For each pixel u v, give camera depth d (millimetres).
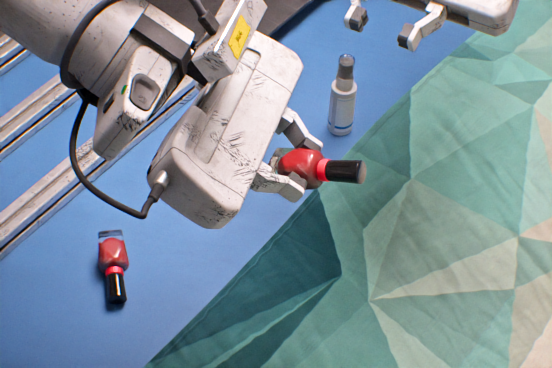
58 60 973
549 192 1419
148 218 1369
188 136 952
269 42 1068
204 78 980
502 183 1426
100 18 956
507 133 1485
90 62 963
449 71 1561
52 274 1308
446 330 1275
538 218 1390
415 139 1471
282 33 1601
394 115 1499
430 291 1311
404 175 1429
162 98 983
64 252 1330
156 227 1360
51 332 1254
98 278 1307
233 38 932
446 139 1474
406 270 1330
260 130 1008
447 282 1320
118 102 943
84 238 1345
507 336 1271
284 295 1300
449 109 1511
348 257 1340
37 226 1348
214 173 959
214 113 995
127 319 1271
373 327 1275
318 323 1276
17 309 1273
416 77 1551
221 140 981
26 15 947
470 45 1599
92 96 1031
